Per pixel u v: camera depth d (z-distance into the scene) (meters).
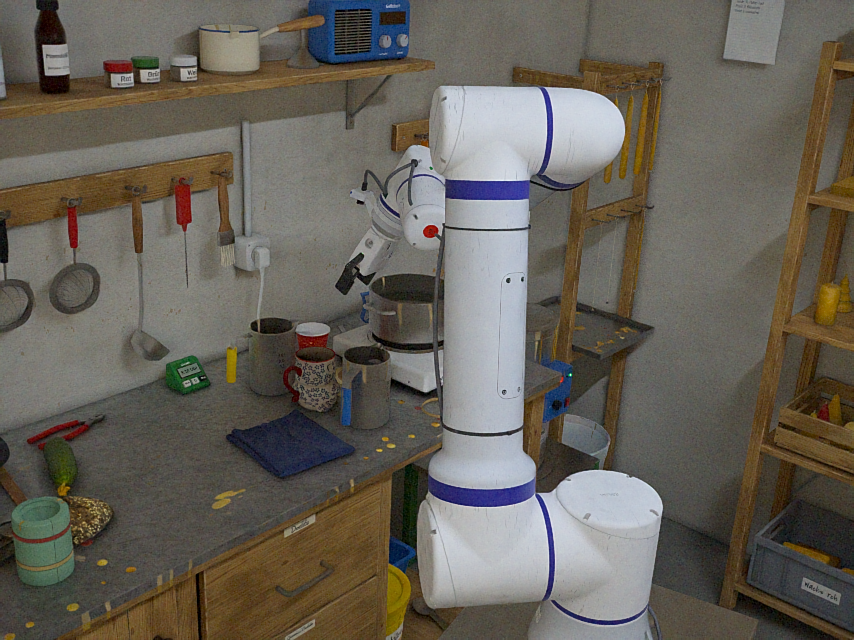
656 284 3.191
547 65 3.021
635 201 3.082
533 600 1.482
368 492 1.977
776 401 3.017
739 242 2.968
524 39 2.903
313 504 1.834
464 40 2.708
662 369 3.255
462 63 2.729
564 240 3.370
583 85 2.757
